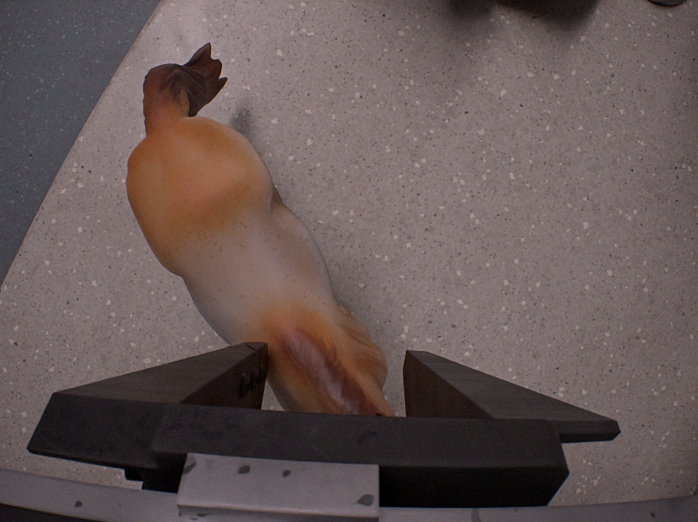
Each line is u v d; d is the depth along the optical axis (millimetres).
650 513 59
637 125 296
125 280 287
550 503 296
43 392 286
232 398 109
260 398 152
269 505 54
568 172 295
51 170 1167
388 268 292
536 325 295
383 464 59
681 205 297
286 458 59
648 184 297
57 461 287
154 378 87
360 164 291
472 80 292
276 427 62
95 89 1169
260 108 289
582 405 296
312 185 290
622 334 297
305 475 57
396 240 292
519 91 293
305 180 290
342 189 291
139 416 67
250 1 288
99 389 74
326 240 291
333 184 290
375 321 292
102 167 286
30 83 1163
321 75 290
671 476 299
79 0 1164
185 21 287
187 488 55
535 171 294
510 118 293
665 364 298
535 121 294
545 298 295
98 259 287
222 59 288
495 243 294
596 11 295
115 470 288
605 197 296
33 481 57
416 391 139
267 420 63
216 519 55
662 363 298
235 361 115
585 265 296
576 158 295
